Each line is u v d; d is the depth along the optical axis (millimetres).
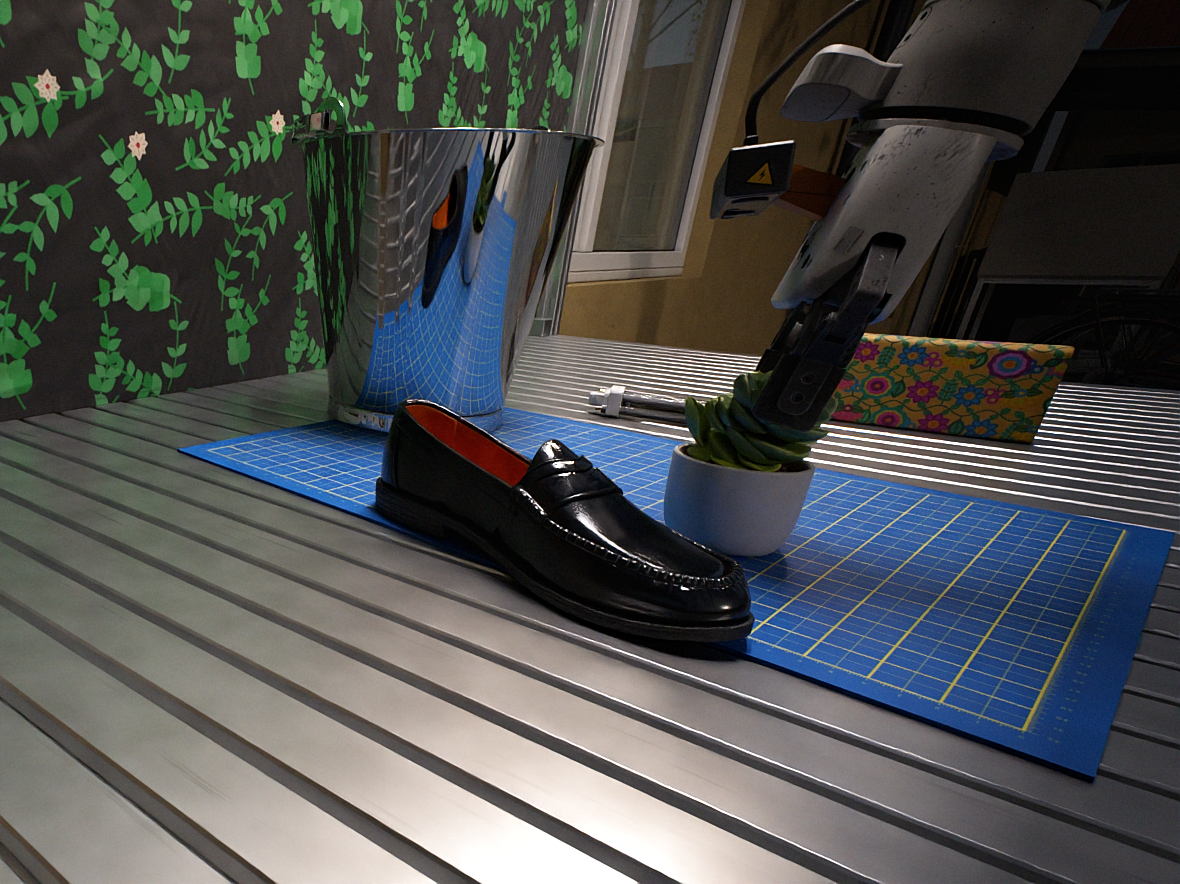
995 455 799
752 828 288
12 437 801
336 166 747
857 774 318
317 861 267
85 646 405
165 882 257
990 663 399
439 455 525
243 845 273
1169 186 5272
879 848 280
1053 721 353
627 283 2230
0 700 354
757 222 2905
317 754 322
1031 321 6095
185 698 359
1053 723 352
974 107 417
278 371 1158
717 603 398
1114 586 493
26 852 272
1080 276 5595
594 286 2082
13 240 810
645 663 398
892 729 348
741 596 401
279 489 650
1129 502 661
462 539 544
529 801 297
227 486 661
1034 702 367
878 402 908
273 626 426
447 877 268
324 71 1062
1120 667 400
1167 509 646
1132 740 347
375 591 470
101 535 549
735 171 447
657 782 310
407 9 1149
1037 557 535
